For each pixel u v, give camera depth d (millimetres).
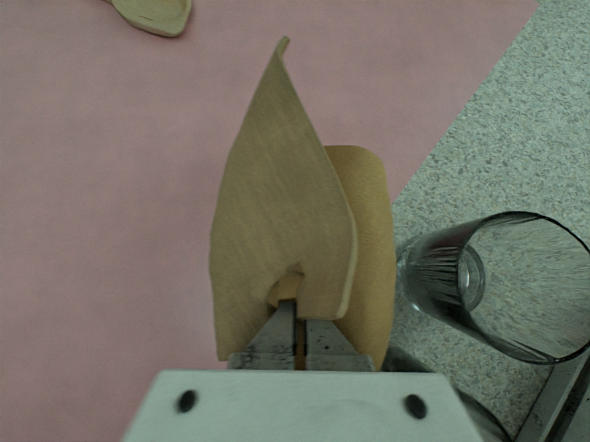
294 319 123
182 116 234
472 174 226
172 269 207
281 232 133
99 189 220
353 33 253
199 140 229
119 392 189
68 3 257
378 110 237
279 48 132
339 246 115
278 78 122
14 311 200
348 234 112
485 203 221
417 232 216
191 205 218
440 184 224
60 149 227
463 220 218
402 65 246
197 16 256
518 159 230
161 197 219
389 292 122
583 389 177
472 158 229
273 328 116
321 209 120
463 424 64
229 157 146
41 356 194
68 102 236
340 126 233
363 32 253
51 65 243
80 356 194
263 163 130
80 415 186
